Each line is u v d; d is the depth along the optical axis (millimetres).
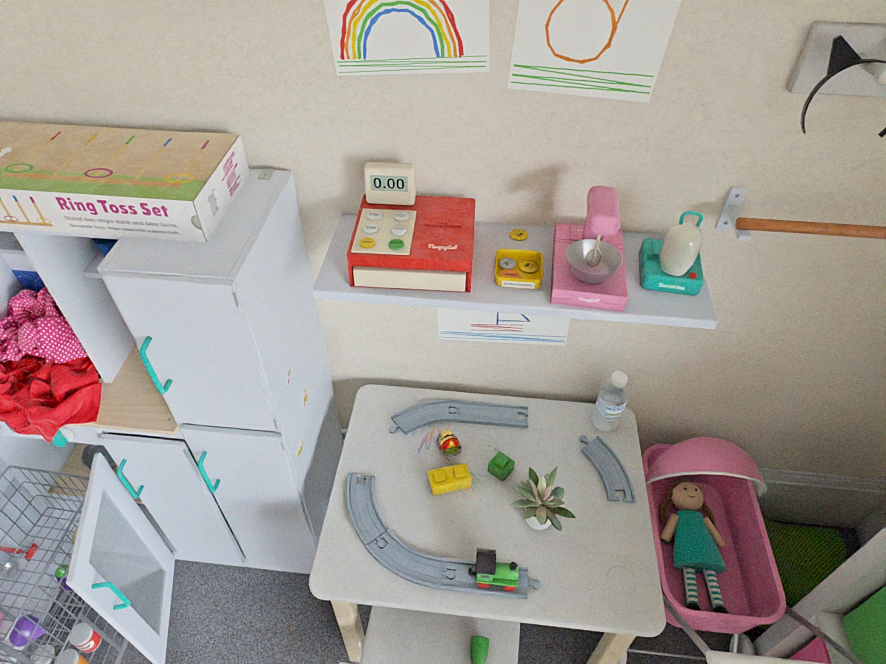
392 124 958
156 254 858
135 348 1234
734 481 1367
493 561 1017
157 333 903
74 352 1125
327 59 896
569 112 913
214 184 885
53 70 956
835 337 1174
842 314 1132
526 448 1257
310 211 1096
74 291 1044
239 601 1486
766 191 971
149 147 930
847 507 1556
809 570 1484
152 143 939
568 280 913
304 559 1439
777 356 1227
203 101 966
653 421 1420
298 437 1178
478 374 1368
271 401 1011
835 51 764
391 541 1106
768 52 824
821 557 1507
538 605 1035
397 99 928
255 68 918
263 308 935
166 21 882
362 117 956
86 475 1438
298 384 1150
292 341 1092
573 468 1224
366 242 913
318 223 1114
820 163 928
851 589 1020
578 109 909
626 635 1092
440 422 1303
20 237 920
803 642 1204
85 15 889
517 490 1100
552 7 812
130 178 868
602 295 893
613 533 1127
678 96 879
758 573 1224
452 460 1236
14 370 1138
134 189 848
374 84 915
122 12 880
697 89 869
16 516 1588
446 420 1300
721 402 1346
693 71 852
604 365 1302
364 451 1251
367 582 1061
